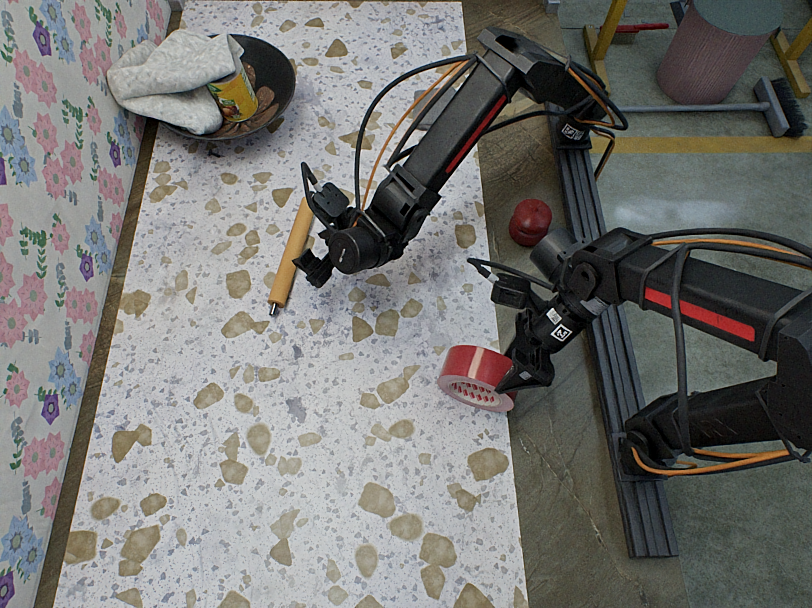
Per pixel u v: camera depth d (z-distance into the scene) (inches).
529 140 44.62
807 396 17.89
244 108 42.71
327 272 34.76
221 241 39.71
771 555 59.36
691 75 83.53
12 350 28.17
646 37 94.46
